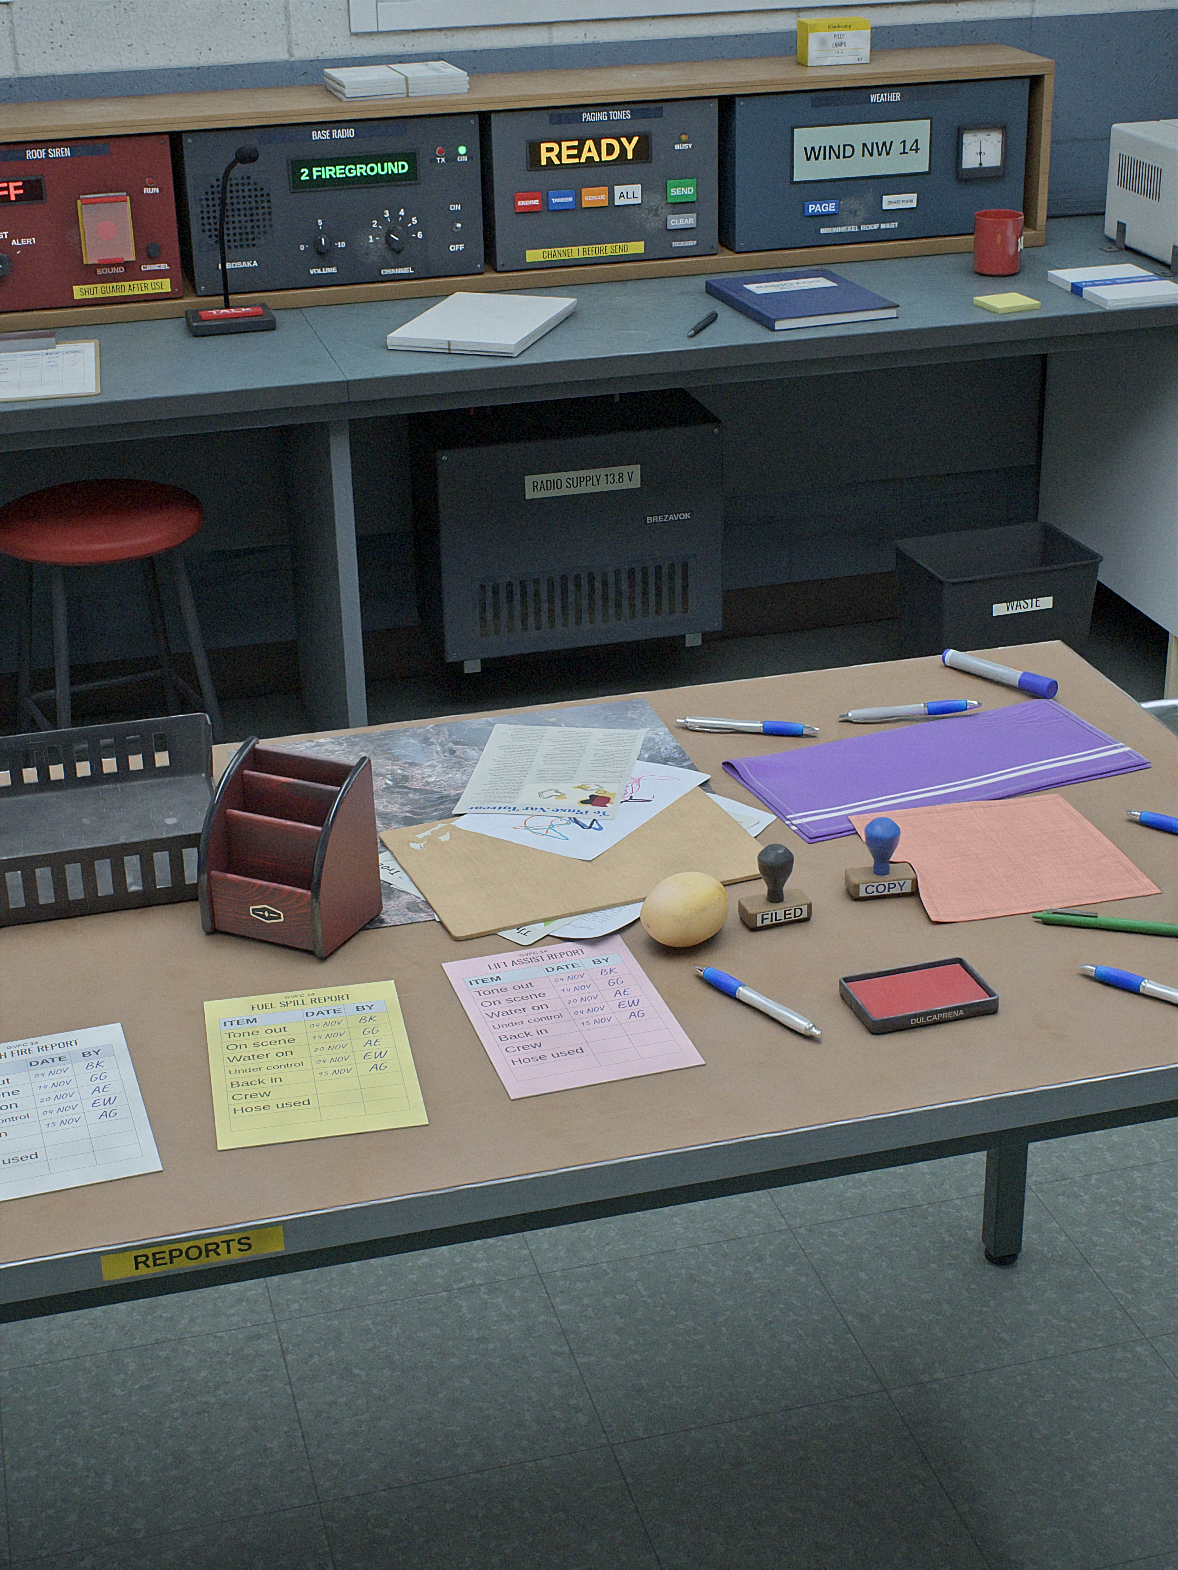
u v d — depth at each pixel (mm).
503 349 3517
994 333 3669
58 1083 1745
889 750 2251
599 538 4068
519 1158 1646
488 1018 1817
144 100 3814
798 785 2183
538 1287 2723
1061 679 2407
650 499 4064
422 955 1912
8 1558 2344
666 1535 2354
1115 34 4270
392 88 3778
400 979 1878
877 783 2185
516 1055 1767
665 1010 1822
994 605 3970
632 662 4449
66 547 3572
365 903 1947
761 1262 2757
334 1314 2685
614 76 3939
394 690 4349
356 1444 2486
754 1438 2481
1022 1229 2728
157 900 1996
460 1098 1718
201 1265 1586
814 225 4015
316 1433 2503
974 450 4468
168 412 3381
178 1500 2414
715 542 4128
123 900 1988
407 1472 2445
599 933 1923
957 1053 1759
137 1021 1827
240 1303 2707
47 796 2193
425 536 4120
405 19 3923
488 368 3479
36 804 2178
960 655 2427
